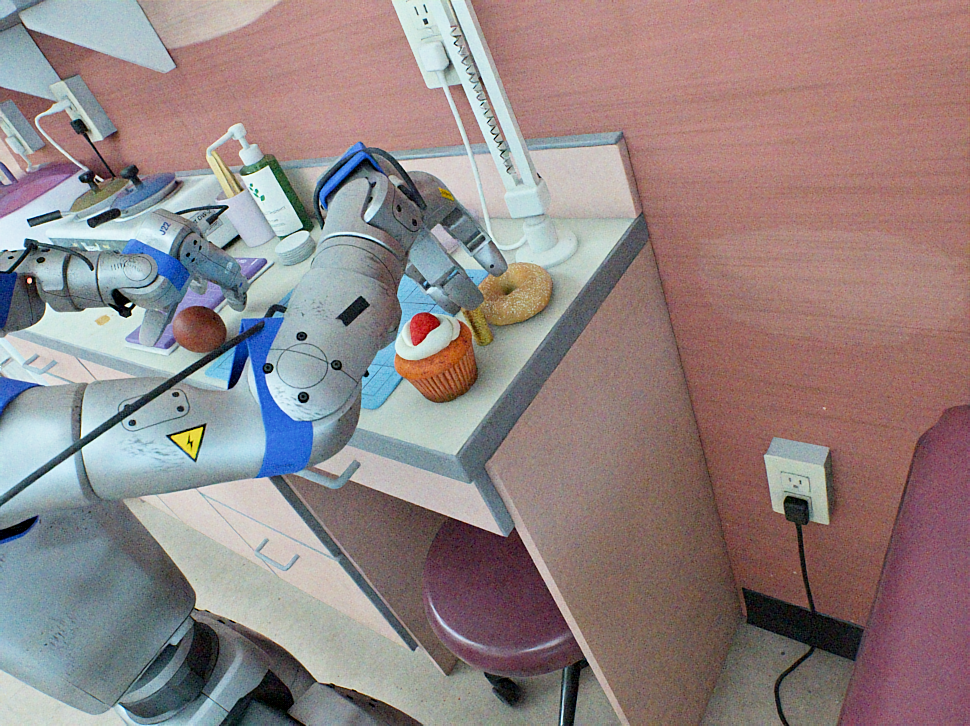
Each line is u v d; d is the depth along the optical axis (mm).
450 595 1024
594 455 744
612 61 664
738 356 834
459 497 652
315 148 1015
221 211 776
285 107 988
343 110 925
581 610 765
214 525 1580
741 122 634
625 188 735
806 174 633
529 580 989
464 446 574
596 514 764
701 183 701
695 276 787
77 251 692
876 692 247
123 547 480
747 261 734
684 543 981
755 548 1091
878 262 652
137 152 1336
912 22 507
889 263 646
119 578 479
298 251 985
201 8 941
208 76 1040
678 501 944
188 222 709
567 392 686
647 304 798
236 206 1062
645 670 929
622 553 828
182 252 706
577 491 725
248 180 1002
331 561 1149
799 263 701
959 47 500
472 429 584
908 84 536
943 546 275
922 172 575
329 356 390
